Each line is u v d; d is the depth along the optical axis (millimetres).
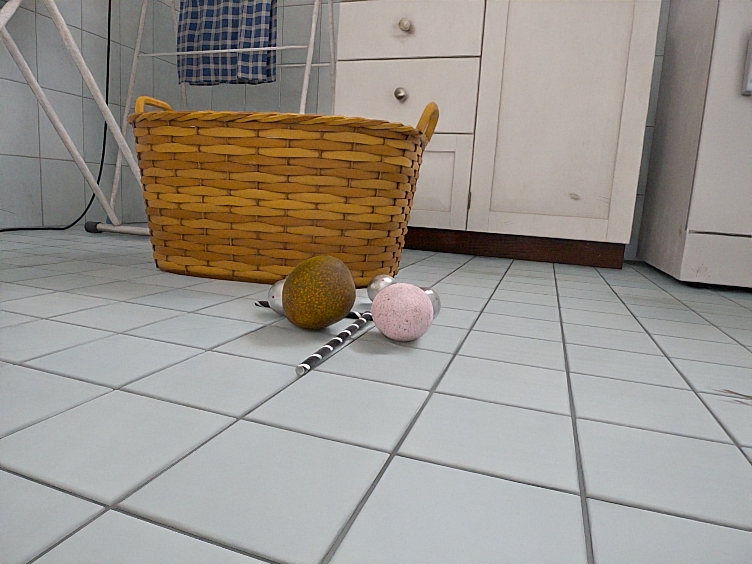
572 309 725
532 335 564
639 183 1497
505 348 507
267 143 715
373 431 310
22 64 1046
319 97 1793
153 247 837
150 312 562
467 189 1304
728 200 956
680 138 1117
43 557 187
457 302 725
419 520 225
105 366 389
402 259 1200
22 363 383
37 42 1386
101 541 198
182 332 493
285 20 1794
